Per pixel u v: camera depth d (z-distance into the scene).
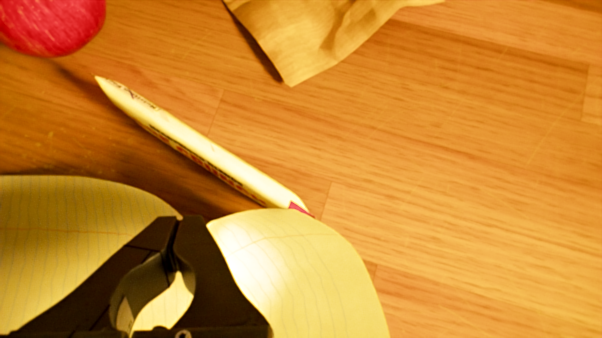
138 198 0.220
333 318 0.217
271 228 0.199
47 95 0.282
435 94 0.270
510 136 0.261
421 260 0.243
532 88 0.268
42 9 0.236
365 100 0.271
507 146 0.259
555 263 0.240
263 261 0.217
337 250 0.197
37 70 0.288
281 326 0.228
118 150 0.270
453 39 0.280
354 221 0.251
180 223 0.185
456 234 0.246
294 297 0.224
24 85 0.285
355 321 0.212
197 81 0.280
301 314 0.224
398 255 0.245
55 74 0.286
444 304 0.236
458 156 0.259
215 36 0.288
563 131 0.260
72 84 0.284
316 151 0.264
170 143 0.238
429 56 0.277
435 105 0.268
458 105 0.267
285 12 0.282
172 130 0.225
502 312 0.234
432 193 0.253
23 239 0.254
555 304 0.234
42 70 0.287
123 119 0.275
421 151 0.261
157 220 0.185
